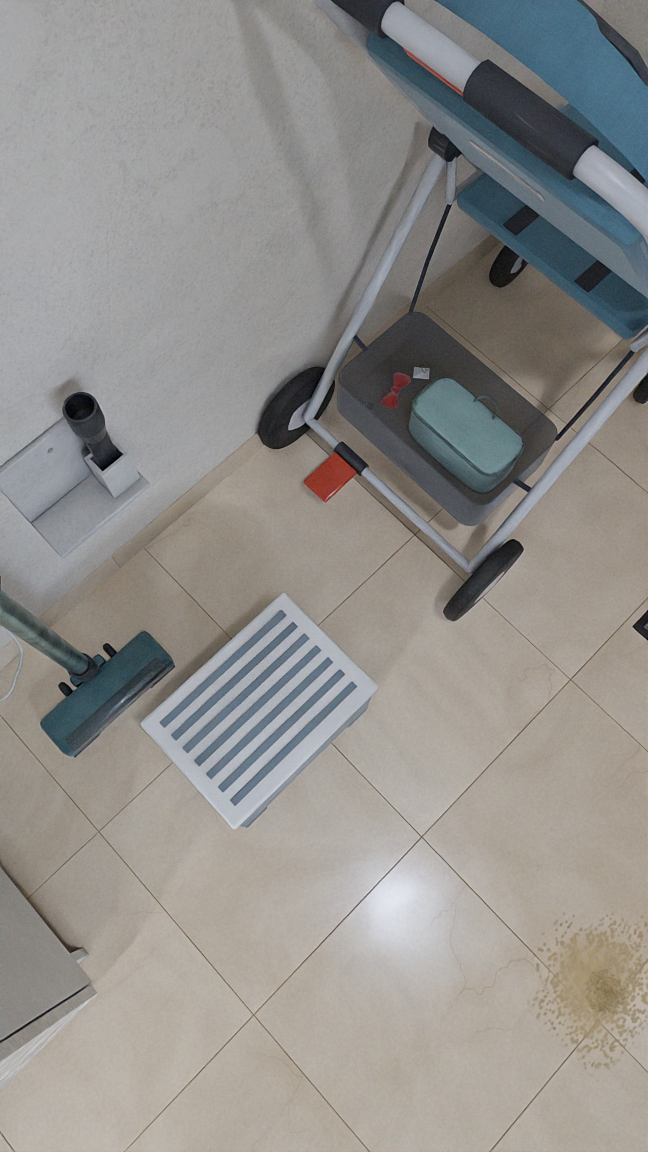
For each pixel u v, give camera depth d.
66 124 0.762
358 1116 1.286
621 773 1.450
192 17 0.779
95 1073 1.304
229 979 1.346
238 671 1.281
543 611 1.542
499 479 1.382
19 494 1.124
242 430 1.528
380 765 1.454
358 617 1.538
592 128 1.274
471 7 0.657
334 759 1.457
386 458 1.640
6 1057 0.889
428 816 1.427
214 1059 1.310
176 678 1.501
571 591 1.555
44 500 1.182
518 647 1.521
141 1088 1.298
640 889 1.391
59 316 0.942
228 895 1.386
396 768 1.452
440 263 1.645
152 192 0.908
